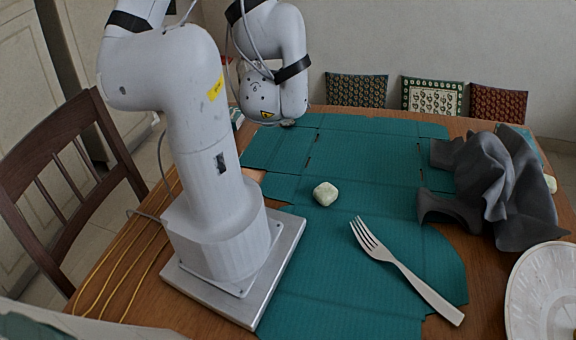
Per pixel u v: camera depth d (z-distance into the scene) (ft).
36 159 1.894
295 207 1.639
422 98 5.747
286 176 1.852
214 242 1.115
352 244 1.396
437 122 2.129
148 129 8.248
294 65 1.465
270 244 1.380
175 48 0.822
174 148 0.989
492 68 5.183
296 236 1.423
